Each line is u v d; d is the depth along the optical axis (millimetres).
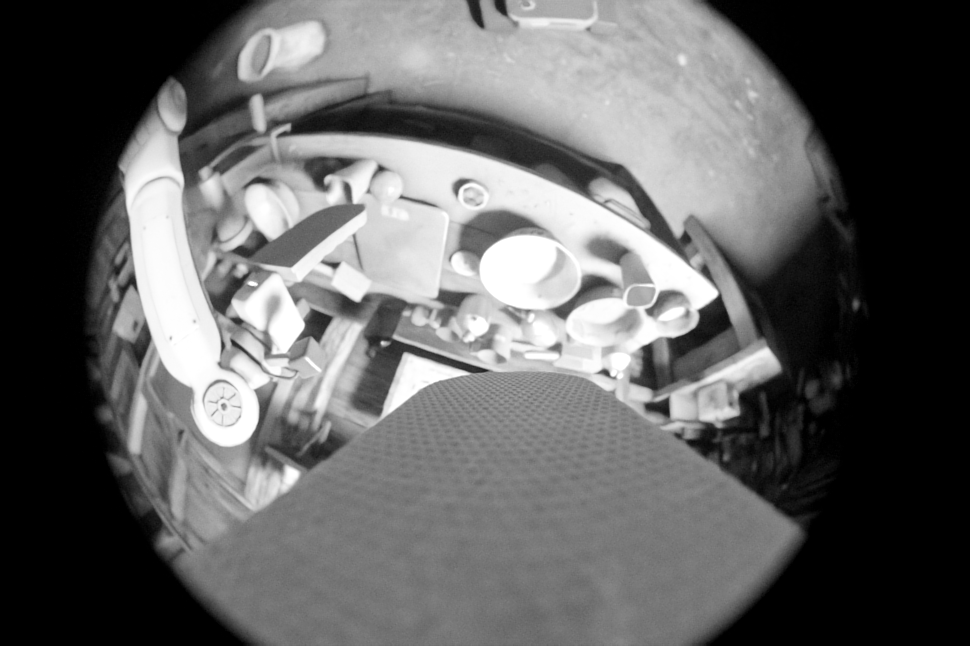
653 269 398
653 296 347
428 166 345
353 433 676
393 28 411
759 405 699
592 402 83
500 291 513
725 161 510
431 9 334
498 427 70
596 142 789
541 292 515
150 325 55
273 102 341
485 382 130
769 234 594
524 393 103
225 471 369
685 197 804
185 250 90
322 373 664
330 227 221
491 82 665
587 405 79
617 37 306
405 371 732
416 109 665
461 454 54
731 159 477
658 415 981
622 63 410
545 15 257
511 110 771
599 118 683
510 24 357
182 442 302
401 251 511
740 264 896
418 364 754
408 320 810
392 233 468
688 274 368
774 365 401
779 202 401
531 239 431
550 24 312
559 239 418
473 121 691
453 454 54
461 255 506
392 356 845
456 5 318
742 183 525
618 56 388
